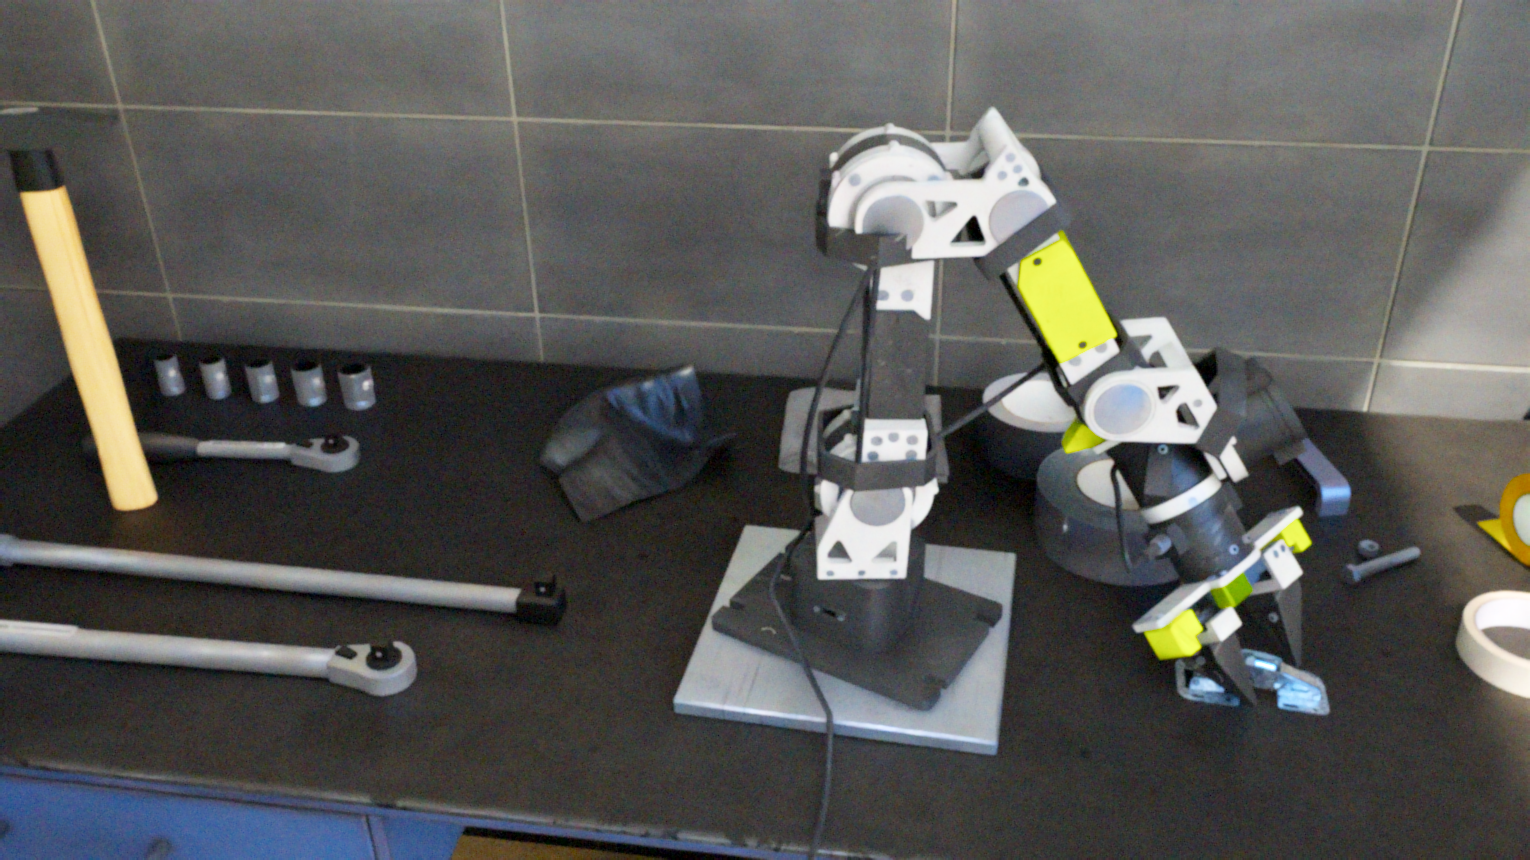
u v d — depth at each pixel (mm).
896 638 978
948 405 1322
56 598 1077
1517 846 830
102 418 1142
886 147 815
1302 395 1324
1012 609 1042
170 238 1441
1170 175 1237
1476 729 919
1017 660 990
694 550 1118
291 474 1233
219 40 1320
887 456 898
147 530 1158
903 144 820
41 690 981
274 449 1244
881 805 869
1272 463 1219
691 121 1284
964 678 955
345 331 1464
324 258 1423
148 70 1348
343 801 884
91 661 1008
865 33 1217
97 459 1253
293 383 1387
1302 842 836
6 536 1112
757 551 1093
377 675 961
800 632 988
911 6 1199
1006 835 845
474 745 923
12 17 1343
